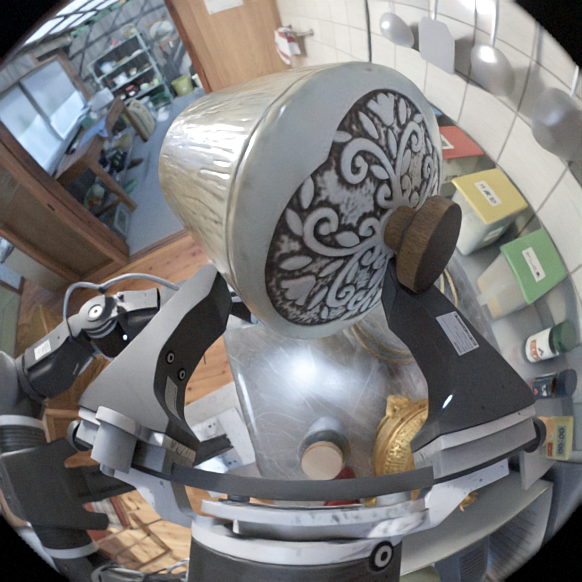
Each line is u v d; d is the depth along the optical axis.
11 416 0.140
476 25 0.112
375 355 0.474
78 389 1.328
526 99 0.134
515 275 0.197
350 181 0.073
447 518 0.276
